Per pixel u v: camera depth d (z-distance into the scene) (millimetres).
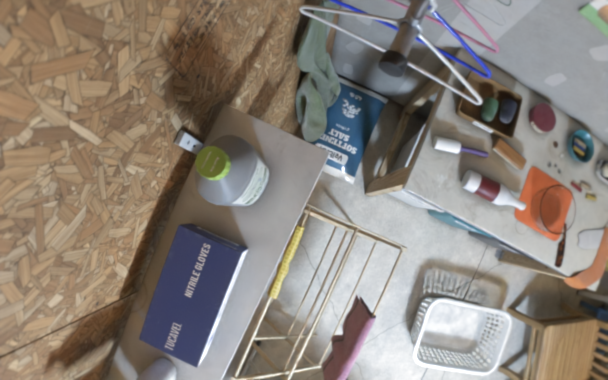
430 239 2152
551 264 1253
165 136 503
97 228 418
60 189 312
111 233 463
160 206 605
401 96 2049
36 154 258
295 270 2139
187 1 375
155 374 550
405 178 1314
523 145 1271
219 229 632
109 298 538
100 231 429
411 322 2131
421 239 2152
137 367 620
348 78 2168
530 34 993
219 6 457
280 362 2115
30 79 215
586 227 1260
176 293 563
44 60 220
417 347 1849
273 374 1373
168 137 515
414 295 2138
